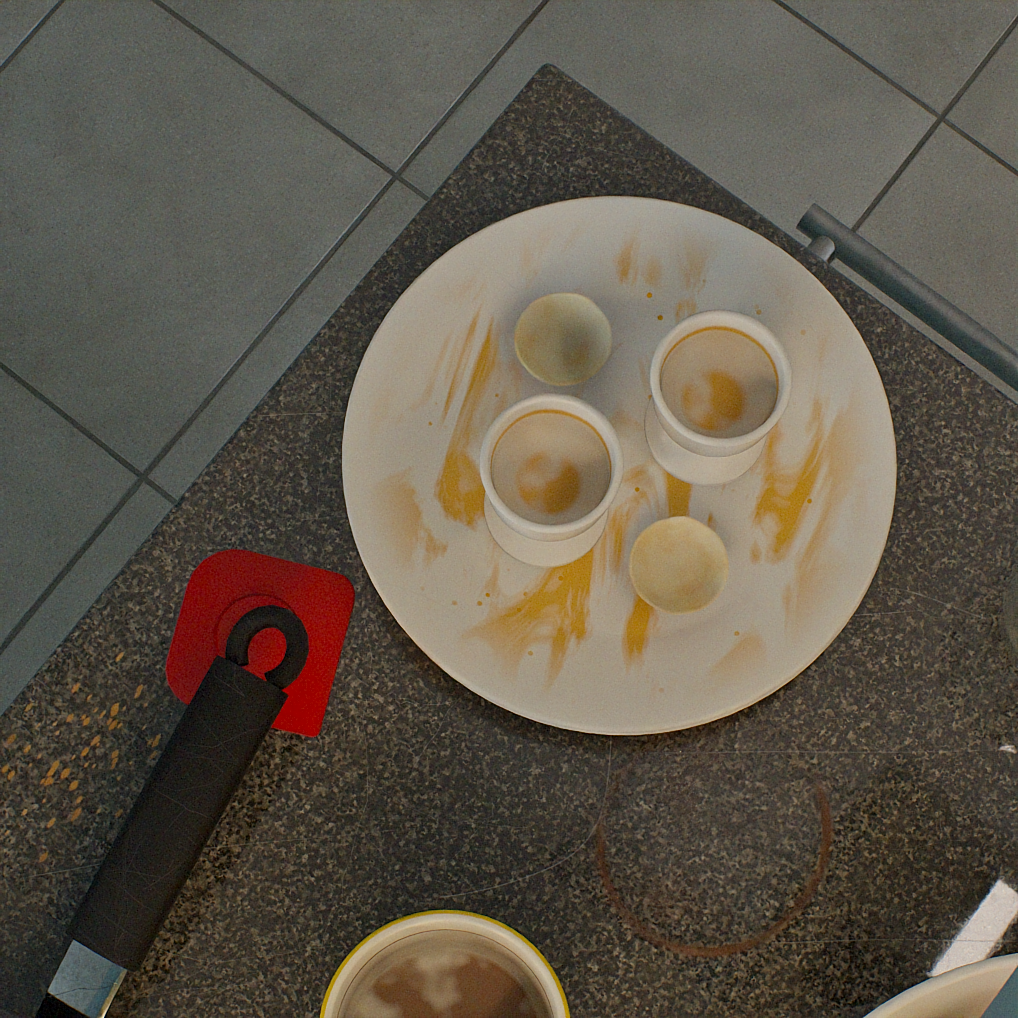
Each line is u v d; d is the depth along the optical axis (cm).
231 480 98.3
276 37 201.9
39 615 190.8
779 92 201.3
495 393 97.7
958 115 201.1
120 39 201.8
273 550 97.7
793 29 202.6
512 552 95.9
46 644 190.2
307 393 99.2
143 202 198.5
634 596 95.9
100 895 89.8
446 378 97.6
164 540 97.7
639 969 94.1
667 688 94.4
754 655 94.7
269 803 95.4
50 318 196.2
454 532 96.4
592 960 94.2
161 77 201.0
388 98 200.7
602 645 95.3
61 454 193.7
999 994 43.0
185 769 89.9
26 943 94.1
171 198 198.6
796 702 96.5
